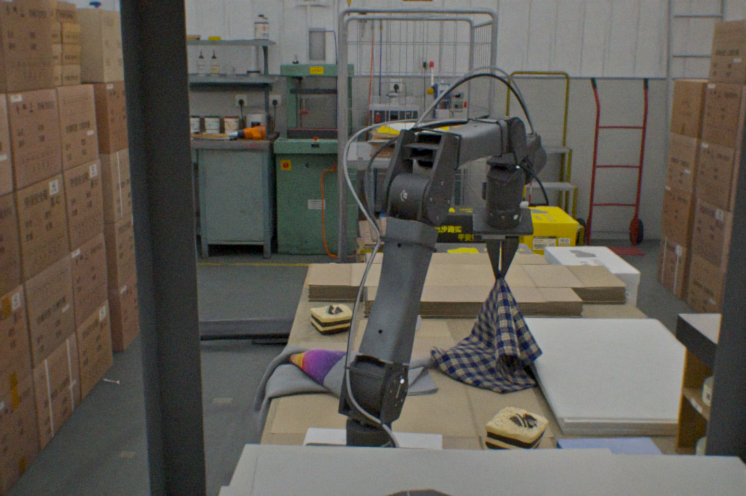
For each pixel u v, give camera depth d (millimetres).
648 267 5321
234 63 5848
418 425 1252
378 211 6088
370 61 5844
